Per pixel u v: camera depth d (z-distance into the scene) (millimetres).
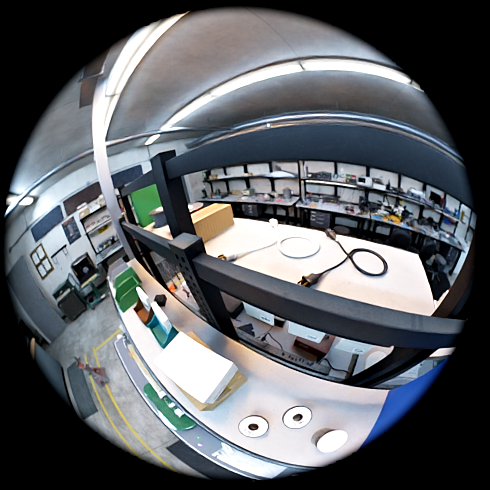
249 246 496
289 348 767
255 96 1612
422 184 1287
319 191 3182
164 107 1353
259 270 390
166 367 222
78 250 2087
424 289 165
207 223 551
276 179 3701
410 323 85
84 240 2211
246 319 1023
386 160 92
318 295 182
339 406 152
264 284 220
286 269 376
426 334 55
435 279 1055
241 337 774
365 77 412
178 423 324
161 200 401
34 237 864
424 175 60
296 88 1241
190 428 308
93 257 2464
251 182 4190
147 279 737
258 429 145
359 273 303
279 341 827
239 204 3793
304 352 716
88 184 1995
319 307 166
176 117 1800
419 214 1559
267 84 1193
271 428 152
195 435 278
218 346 401
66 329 1311
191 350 263
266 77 939
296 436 111
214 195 4375
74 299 1691
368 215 2123
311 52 373
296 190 3536
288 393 239
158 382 276
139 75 452
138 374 606
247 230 596
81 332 1415
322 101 1556
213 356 250
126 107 877
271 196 3494
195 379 203
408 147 61
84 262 2048
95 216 2376
